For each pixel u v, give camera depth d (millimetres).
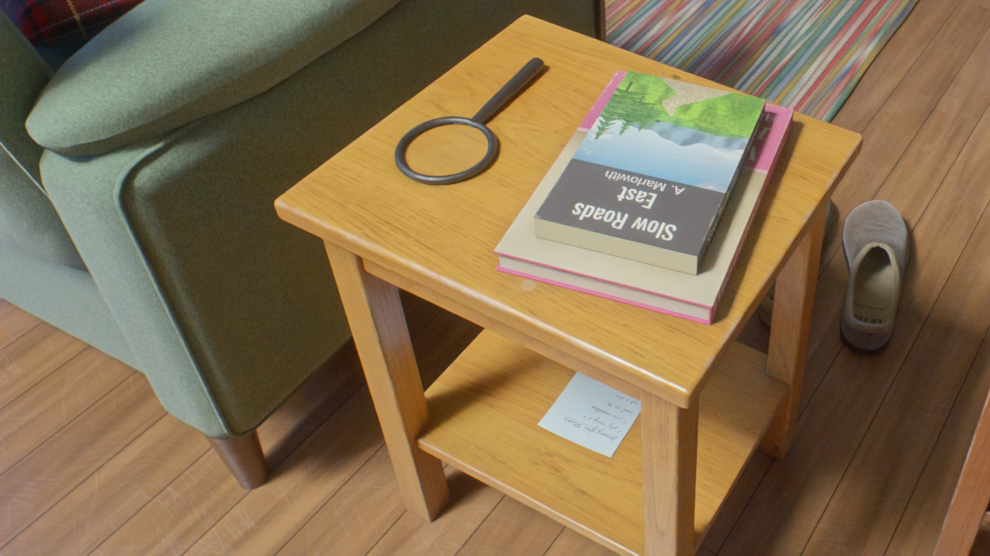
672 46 1896
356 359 1296
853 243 1465
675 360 727
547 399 1091
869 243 1431
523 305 755
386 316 923
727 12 2004
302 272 1024
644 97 894
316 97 957
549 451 1042
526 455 1037
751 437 1075
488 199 840
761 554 1136
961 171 1689
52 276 1031
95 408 1210
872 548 1153
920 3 2104
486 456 1032
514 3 1221
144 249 848
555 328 741
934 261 1519
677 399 714
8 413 1196
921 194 1635
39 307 1106
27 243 901
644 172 817
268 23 885
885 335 1350
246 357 990
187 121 848
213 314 930
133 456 1166
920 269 1504
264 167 924
